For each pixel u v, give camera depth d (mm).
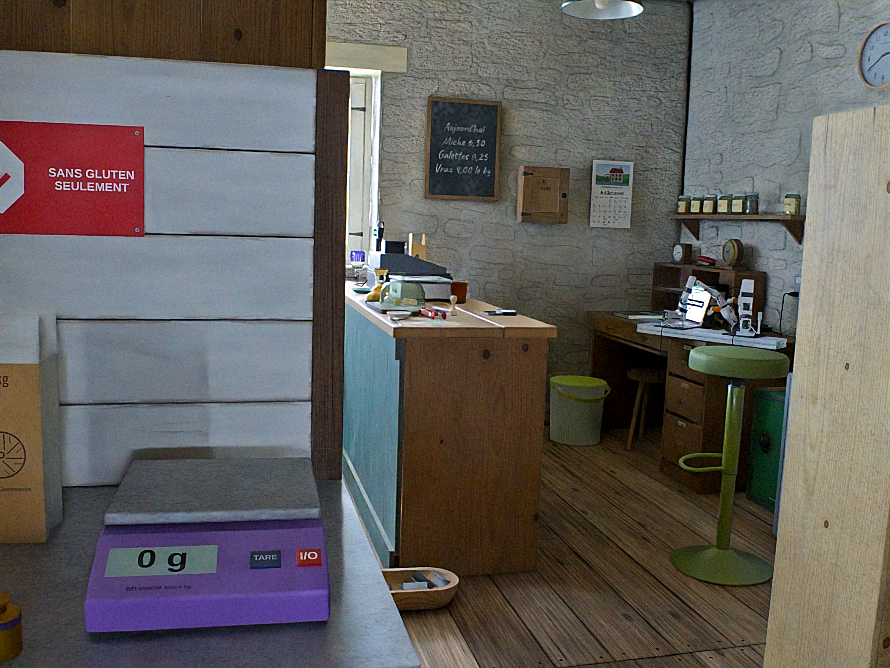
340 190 1272
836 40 3969
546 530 3514
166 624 807
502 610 2763
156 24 1249
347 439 4165
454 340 2898
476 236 5097
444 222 5039
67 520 1105
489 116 4985
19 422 1001
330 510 1188
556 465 4487
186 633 817
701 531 3549
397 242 4206
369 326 3399
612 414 5352
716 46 4987
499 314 3291
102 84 1174
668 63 5250
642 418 5049
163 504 908
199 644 796
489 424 2971
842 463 1845
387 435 3094
